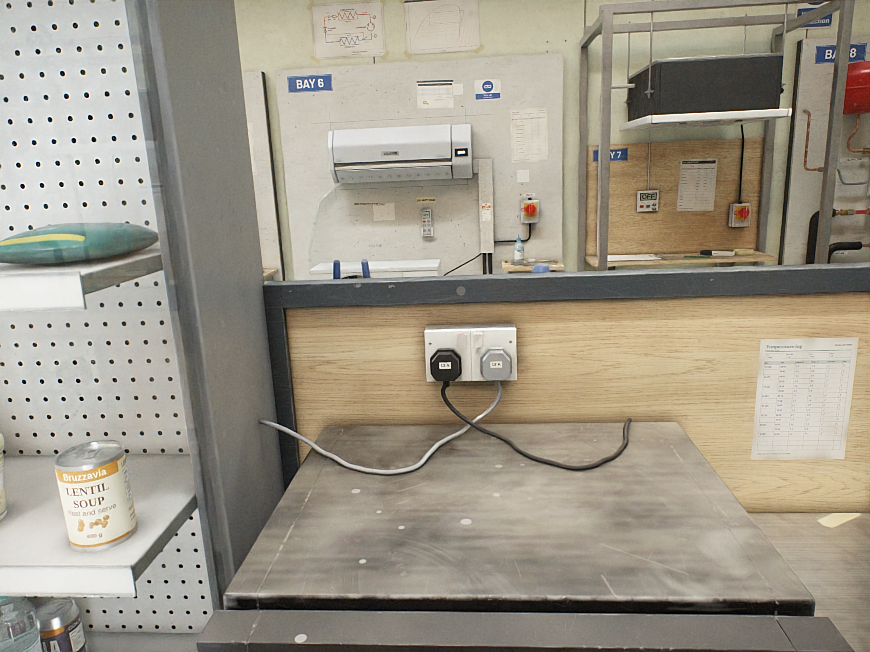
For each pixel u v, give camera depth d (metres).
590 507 0.809
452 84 3.639
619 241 3.835
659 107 3.029
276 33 3.710
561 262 3.840
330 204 3.855
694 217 3.770
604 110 2.992
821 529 1.038
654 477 0.879
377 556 0.726
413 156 3.548
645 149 3.698
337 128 3.744
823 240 3.063
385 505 0.837
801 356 1.031
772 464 1.080
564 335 1.052
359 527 0.787
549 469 0.915
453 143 3.520
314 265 3.953
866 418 1.049
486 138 3.698
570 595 0.647
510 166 3.726
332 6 3.651
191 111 0.811
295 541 0.763
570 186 3.801
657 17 3.547
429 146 3.526
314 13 3.667
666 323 1.035
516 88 3.621
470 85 3.635
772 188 3.721
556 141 3.675
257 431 1.017
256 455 1.010
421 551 0.732
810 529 1.039
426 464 0.948
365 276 1.084
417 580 0.681
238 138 0.968
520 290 1.028
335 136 3.581
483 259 3.825
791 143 3.616
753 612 0.632
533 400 1.083
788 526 1.050
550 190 3.743
